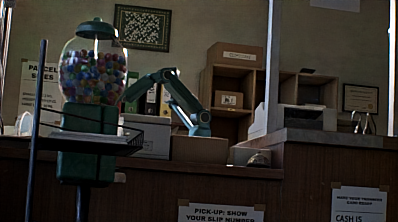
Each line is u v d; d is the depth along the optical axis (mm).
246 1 5899
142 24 5686
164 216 2640
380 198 2813
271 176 2707
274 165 2844
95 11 5644
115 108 2352
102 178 2315
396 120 3108
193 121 3161
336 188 2782
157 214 2636
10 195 2542
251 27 5879
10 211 2535
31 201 1877
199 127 3132
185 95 3119
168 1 5770
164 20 5725
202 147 2756
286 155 2760
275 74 3025
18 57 5483
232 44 5506
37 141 1904
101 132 2342
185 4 5794
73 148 2164
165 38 5708
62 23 5582
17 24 5512
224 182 2700
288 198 2740
